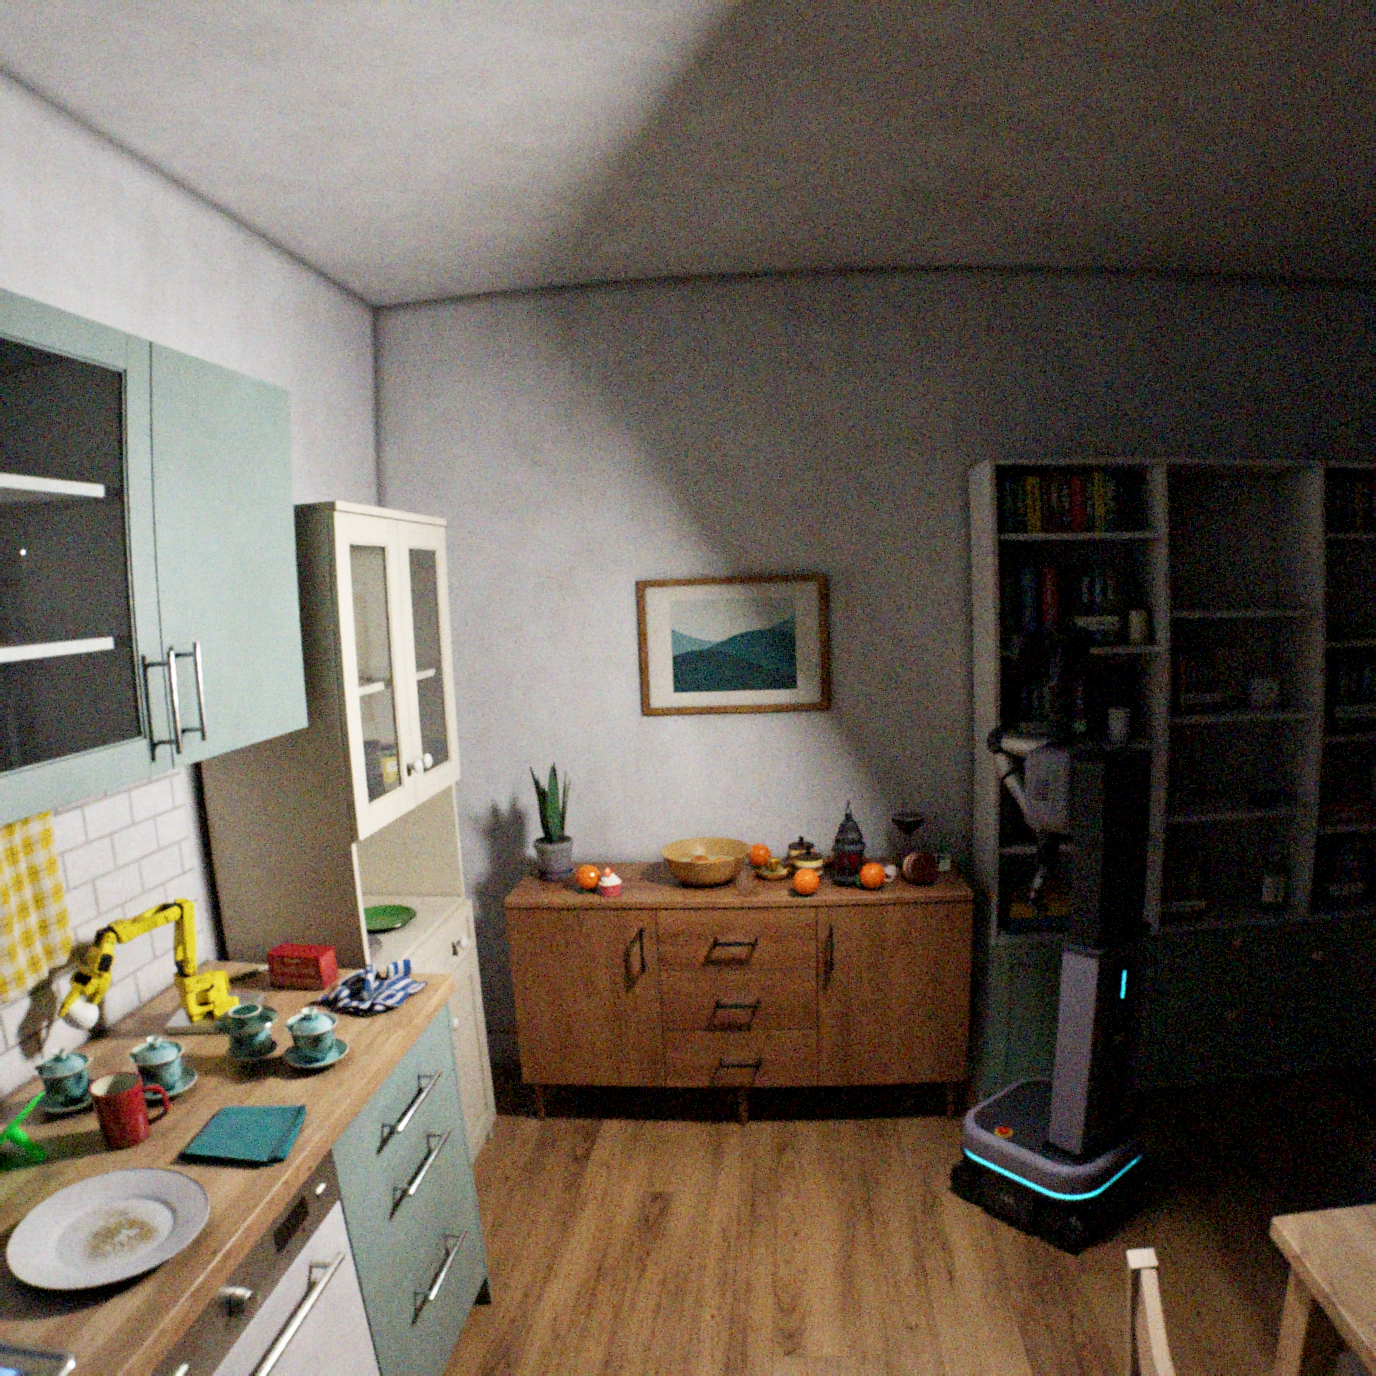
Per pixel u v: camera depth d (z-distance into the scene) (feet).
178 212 6.225
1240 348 9.241
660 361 9.786
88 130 5.157
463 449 10.059
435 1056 6.116
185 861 6.420
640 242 8.548
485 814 10.506
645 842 10.392
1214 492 9.352
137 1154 4.018
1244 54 4.866
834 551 9.871
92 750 4.096
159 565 4.650
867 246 8.809
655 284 9.693
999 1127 7.656
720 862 9.149
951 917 8.835
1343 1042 8.879
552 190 7.184
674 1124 9.493
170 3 4.081
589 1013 9.241
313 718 6.502
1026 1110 7.933
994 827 8.993
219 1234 3.476
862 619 9.928
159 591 4.652
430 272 8.950
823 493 9.812
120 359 4.247
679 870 9.286
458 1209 6.247
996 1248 7.123
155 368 4.546
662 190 7.322
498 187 7.033
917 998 8.954
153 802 6.083
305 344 8.397
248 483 5.557
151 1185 3.713
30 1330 2.837
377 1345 4.711
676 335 9.740
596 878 9.305
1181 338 9.291
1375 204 6.915
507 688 10.319
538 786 9.651
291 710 6.089
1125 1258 6.762
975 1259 7.014
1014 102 5.740
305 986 6.140
